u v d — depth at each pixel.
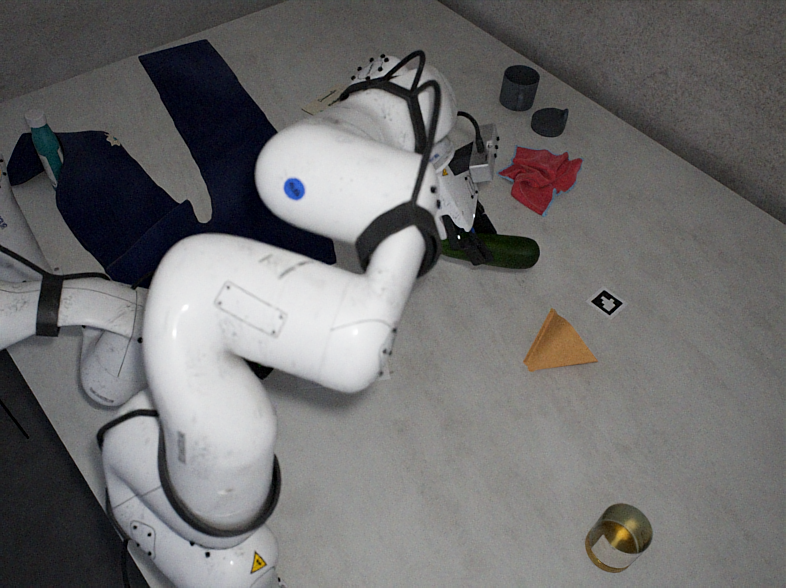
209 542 0.581
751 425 1.104
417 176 0.504
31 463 1.886
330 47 1.694
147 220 1.303
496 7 1.765
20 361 1.103
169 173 1.389
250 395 0.515
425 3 1.845
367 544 0.955
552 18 1.645
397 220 0.497
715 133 1.461
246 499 0.551
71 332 1.143
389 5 1.829
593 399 1.118
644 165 1.484
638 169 1.475
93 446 1.022
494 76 1.656
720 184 1.459
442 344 1.168
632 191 1.431
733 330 1.221
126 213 1.311
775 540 0.990
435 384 1.119
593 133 1.542
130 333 0.762
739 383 1.152
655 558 0.965
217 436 0.490
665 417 1.105
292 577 0.923
